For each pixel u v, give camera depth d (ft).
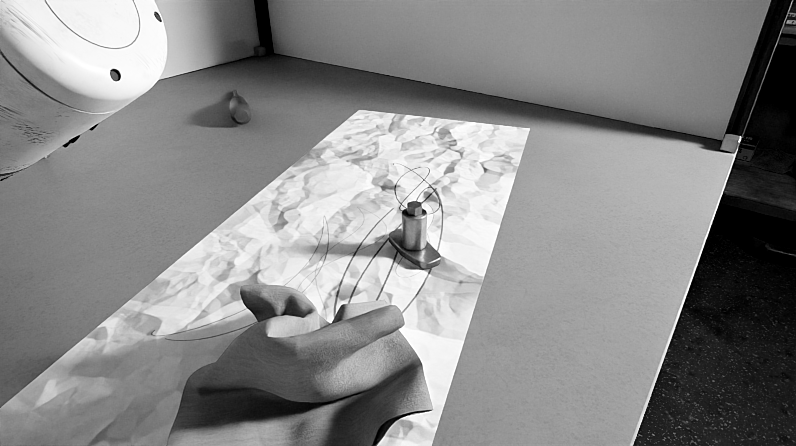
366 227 1.591
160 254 1.473
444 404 1.016
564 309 1.257
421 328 1.201
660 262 1.423
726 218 6.759
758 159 6.322
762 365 4.556
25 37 0.735
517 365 1.102
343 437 0.941
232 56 3.416
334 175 1.910
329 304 1.278
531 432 0.959
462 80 2.808
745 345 4.770
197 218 1.647
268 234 1.560
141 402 1.022
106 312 1.258
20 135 0.900
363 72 3.159
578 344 1.154
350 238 1.537
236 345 0.924
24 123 0.866
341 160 2.026
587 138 2.211
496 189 1.805
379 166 1.975
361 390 1.010
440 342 1.162
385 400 0.942
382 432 0.914
